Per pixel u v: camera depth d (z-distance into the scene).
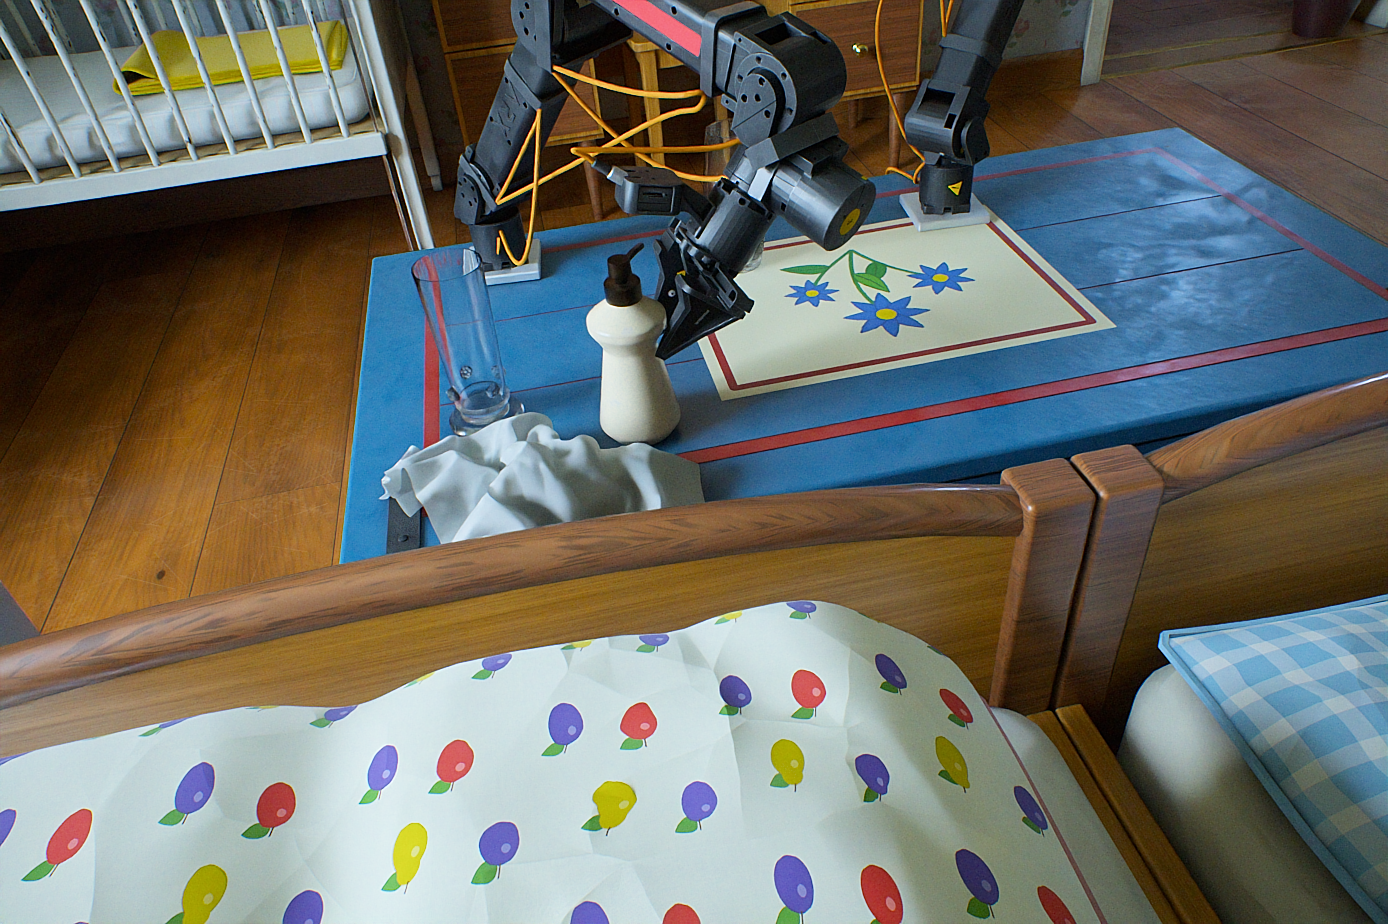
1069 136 2.730
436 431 0.931
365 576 0.602
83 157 1.970
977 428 0.876
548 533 0.621
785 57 0.712
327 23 2.289
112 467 1.850
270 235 2.612
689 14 0.750
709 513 0.635
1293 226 1.120
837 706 0.441
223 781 0.428
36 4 1.759
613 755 0.422
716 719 0.435
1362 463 0.732
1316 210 1.145
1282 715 0.627
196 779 0.428
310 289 2.354
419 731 0.443
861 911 0.357
